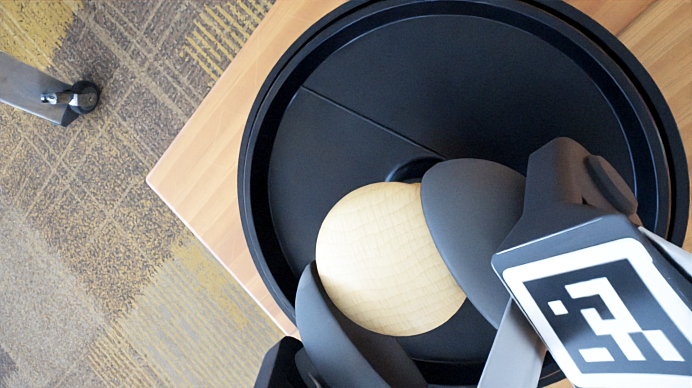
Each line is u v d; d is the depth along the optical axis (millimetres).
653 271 51
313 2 178
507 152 143
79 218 1243
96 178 1200
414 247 89
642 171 129
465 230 82
